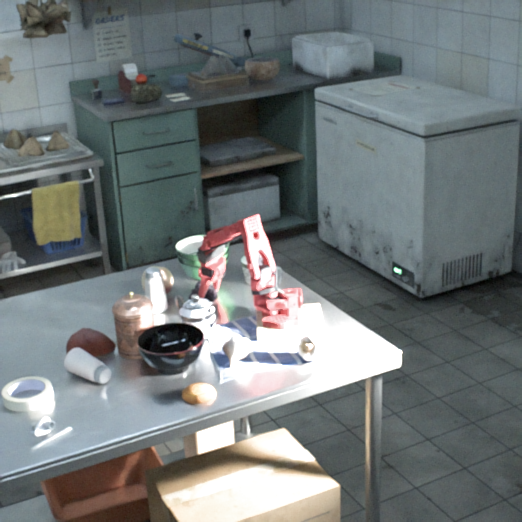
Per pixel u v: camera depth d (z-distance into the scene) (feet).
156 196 14.695
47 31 13.856
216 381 6.427
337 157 14.670
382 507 9.243
